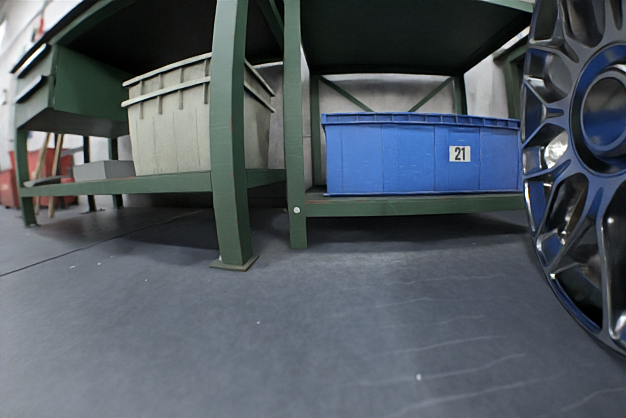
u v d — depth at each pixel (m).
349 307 0.238
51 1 0.945
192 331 0.184
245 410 0.105
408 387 0.120
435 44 0.587
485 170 0.417
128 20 0.426
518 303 0.186
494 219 0.574
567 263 0.174
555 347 0.110
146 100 0.449
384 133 0.436
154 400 0.097
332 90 0.874
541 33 0.198
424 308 0.219
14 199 0.851
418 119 0.425
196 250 0.429
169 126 0.457
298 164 0.423
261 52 0.791
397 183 0.450
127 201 1.092
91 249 0.373
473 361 0.129
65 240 0.409
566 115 0.177
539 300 0.178
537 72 0.244
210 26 0.567
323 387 0.129
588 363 0.080
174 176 0.341
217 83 0.309
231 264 0.350
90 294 0.208
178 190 0.343
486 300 0.208
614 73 0.088
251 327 0.201
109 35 0.457
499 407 0.083
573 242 0.159
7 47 1.189
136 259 0.352
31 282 0.190
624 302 0.079
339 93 0.873
